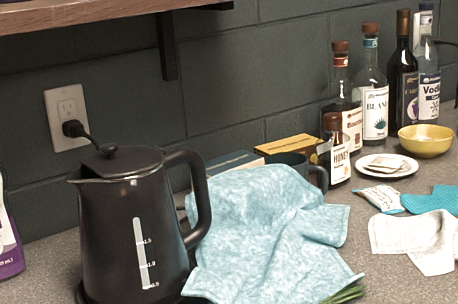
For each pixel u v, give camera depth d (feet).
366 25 4.433
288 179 3.578
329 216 3.611
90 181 2.595
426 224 3.428
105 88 3.658
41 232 3.642
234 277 2.899
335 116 3.862
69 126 3.470
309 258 3.159
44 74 3.421
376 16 4.873
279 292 2.846
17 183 3.483
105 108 3.689
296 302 2.810
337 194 3.928
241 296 2.884
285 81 4.478
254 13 4.165
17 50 3.303
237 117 4.298
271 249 3.280
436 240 3.253
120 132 3.788
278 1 4.261
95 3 2.605
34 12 2.465
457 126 5.006
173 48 3.777
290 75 4.492
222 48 4.081
